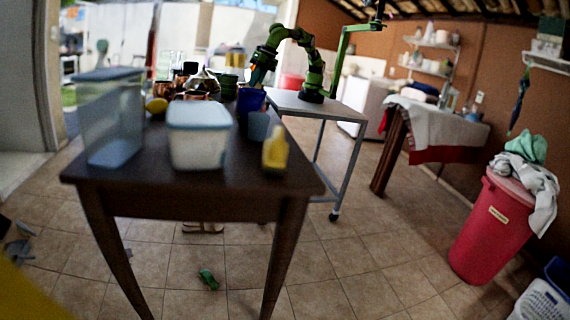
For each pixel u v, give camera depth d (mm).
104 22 4313
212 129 418
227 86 1070
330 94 1191
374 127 3344
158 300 811
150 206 446
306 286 1054
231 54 2801
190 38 5176
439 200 2078
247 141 638
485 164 1859
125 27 4563
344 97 3636
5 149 1305
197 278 979
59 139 1617
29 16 973
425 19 2654
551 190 712
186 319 770
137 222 1199
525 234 814
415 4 2515
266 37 5391
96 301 684
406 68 3063
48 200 1073
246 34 5475
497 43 1618
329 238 1412
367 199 1915
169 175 418
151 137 554
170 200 452
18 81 1150
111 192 409
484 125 1735
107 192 407
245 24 5350
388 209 1814
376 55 3773
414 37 2846
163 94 781
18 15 918
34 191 1080
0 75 1039
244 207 503
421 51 2743
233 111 888
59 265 742
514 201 842
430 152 1644
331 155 2678
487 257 978
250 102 686
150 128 605
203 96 668
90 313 621
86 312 616
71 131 2023
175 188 398
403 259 1291
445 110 1682
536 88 1268
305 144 2855
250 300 932
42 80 1284
